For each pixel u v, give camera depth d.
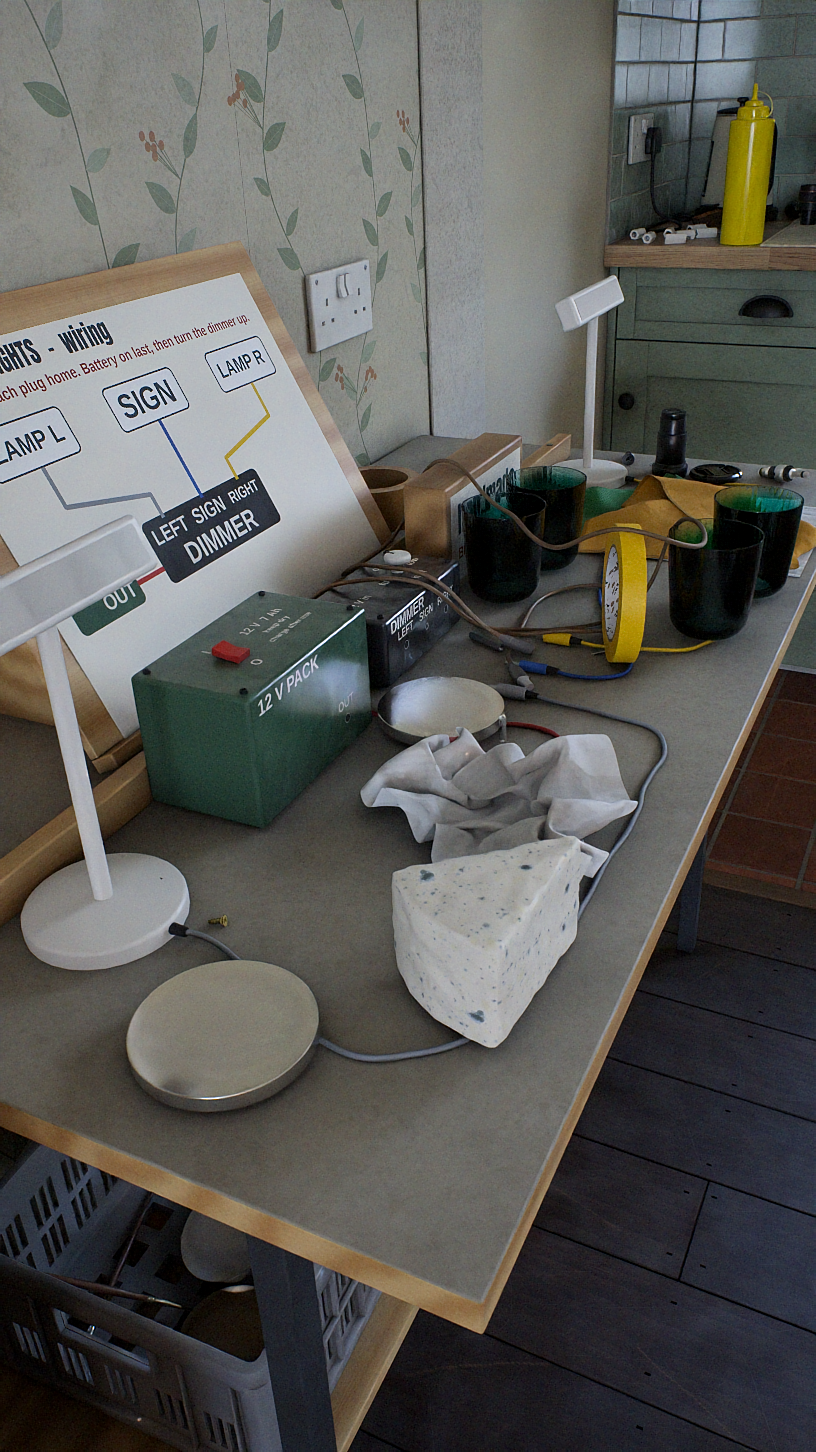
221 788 0.759
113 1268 1.076
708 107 2.596
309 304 1.316
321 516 1.098
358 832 0.761
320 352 1.364
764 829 2.048
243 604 0.848
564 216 2.019
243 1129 0.546
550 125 1.884
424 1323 1.254
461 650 1.000
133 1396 0.937
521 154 1.798
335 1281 0.926
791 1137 1.453
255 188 1.189
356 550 1.129
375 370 1.495
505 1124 0.542
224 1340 0.999
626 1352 1.217
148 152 1.035
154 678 0.745
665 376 2.348
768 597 1.074
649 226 2.447
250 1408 0.842
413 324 1.569
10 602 0.566
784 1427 1.143
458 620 1.043
